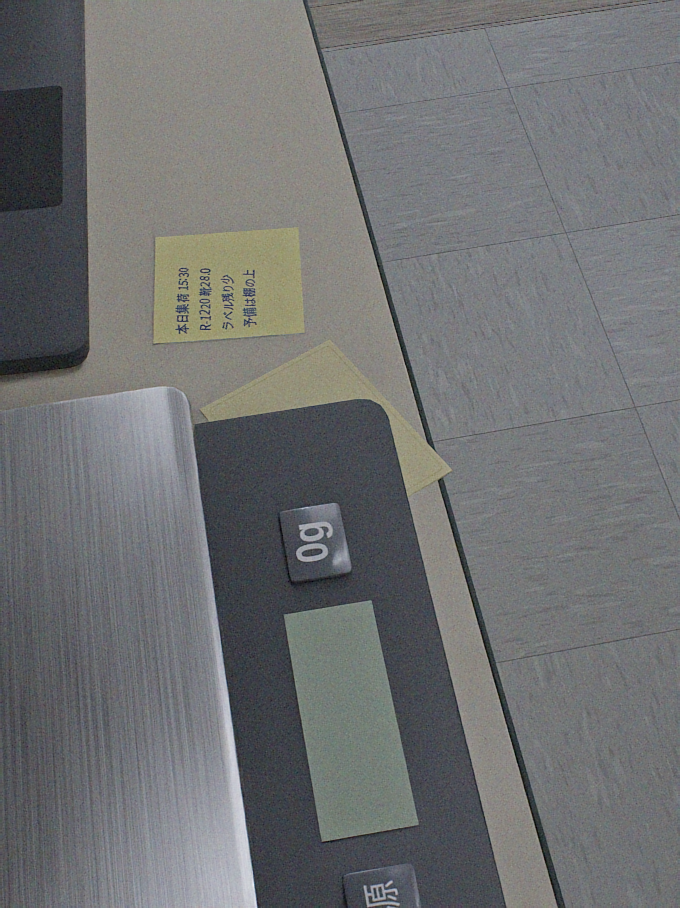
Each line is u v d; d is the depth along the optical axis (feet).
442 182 6.988
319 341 2.541
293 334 2.553
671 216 6.791
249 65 2.999
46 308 2.553
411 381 2.482
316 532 2.142
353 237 2.690
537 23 7.684
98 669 1.936
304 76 2.971
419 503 2.328
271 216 2.732
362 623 2.054
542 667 5.412
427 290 6.571
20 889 1.760
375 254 2.665
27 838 1.799
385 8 7.811
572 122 7.208
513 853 1.977
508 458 5.993
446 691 1.987
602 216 6.809
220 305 2.598
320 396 2.464
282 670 2.017
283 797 1.905
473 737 2.081
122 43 3.058
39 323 2.532
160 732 1.877
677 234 6.720
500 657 5.444
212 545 2.145
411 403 2.450
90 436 2.171
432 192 6.950
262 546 2.140
